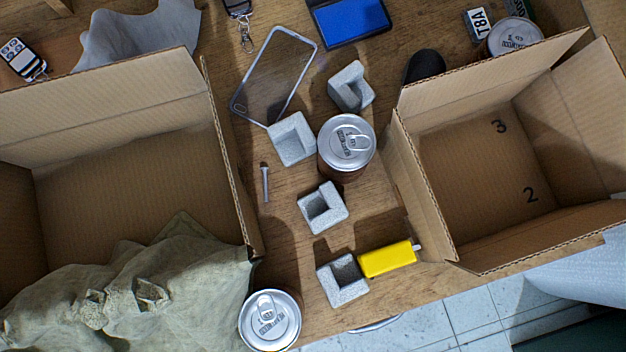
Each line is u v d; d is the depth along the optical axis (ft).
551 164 2.123
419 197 1.742
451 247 1.476
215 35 2.355
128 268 1.451
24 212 2.062
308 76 2.316
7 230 1.913
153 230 2.162
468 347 4.773
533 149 2.230
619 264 3.195
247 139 2.257
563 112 1.905
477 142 2.242
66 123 1.828
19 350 1.670
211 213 2.177
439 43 2.350
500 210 2.183
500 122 2.254
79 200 2.185
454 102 1.886
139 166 2.217
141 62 1.568
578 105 1.812
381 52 2.341
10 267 1.868
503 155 2.230
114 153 2.227
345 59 2.333
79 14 2.373
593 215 1.649
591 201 1.929
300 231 2.177
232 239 2.155
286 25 2.366
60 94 1.619
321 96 2.298
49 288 1.530
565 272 3.954
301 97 2.296
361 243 2.168
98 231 2.158
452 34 2.359
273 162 2.237
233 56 2.334
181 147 2.233
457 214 2.179
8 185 2.001
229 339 1.713
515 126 2.257
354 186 2.217
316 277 2.140
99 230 2.159
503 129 2.254
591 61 1.688
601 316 4.754
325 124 1.890
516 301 4.857
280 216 2.190
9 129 1.751
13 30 2.356
